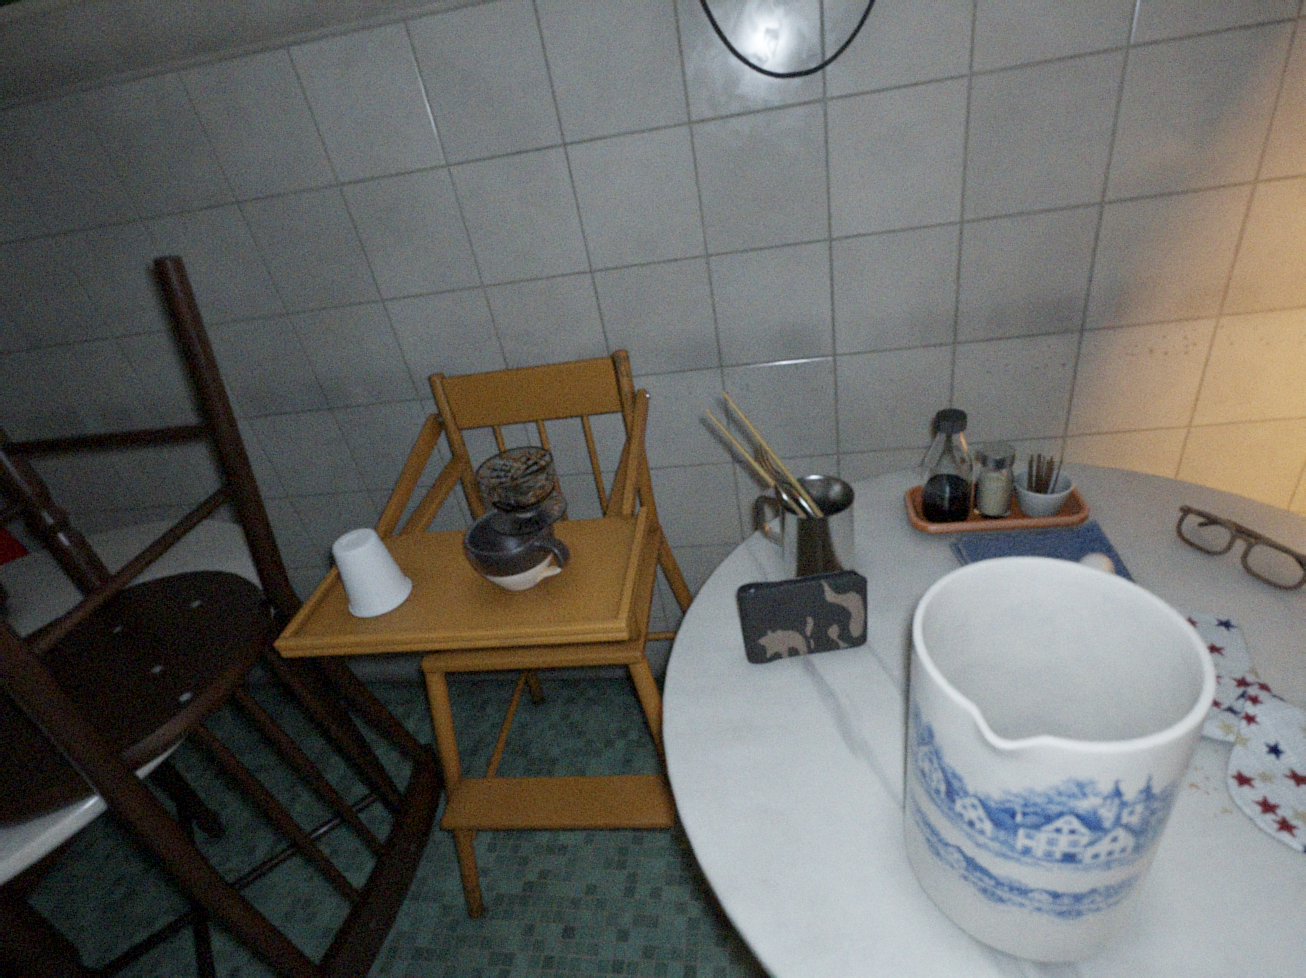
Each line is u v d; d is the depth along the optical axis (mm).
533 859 1352
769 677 683
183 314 720
